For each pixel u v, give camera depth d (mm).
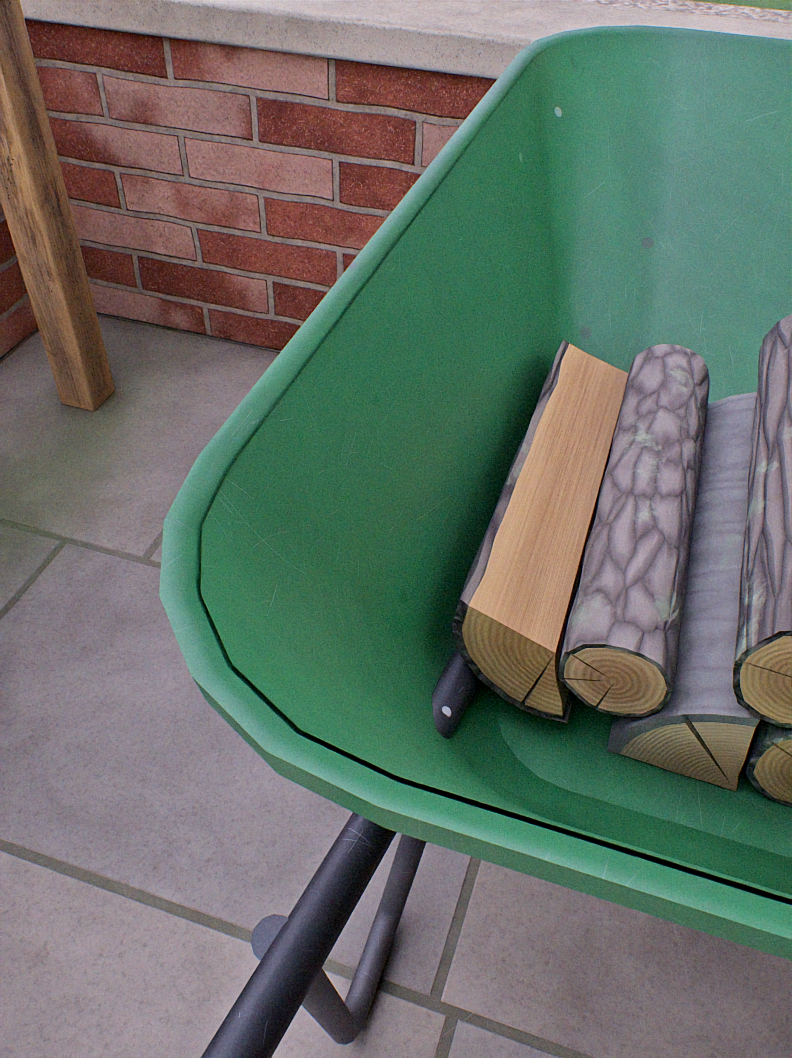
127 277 1491
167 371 1443
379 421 512
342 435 476
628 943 808
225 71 1203
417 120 1163
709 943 809
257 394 427
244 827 883
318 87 1176
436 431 577
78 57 1259
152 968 787
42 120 1107
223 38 1159
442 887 843
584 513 617
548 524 598
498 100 723
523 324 733
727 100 840
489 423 656
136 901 829
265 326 1465
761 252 821
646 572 542
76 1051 739
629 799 543
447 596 576
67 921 815
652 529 568
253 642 352
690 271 833
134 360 1464
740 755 524
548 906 831
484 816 275
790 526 508
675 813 537
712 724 515
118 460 1281
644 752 553
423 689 530
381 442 512
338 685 411
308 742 293
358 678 445
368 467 498
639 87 854
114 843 869
